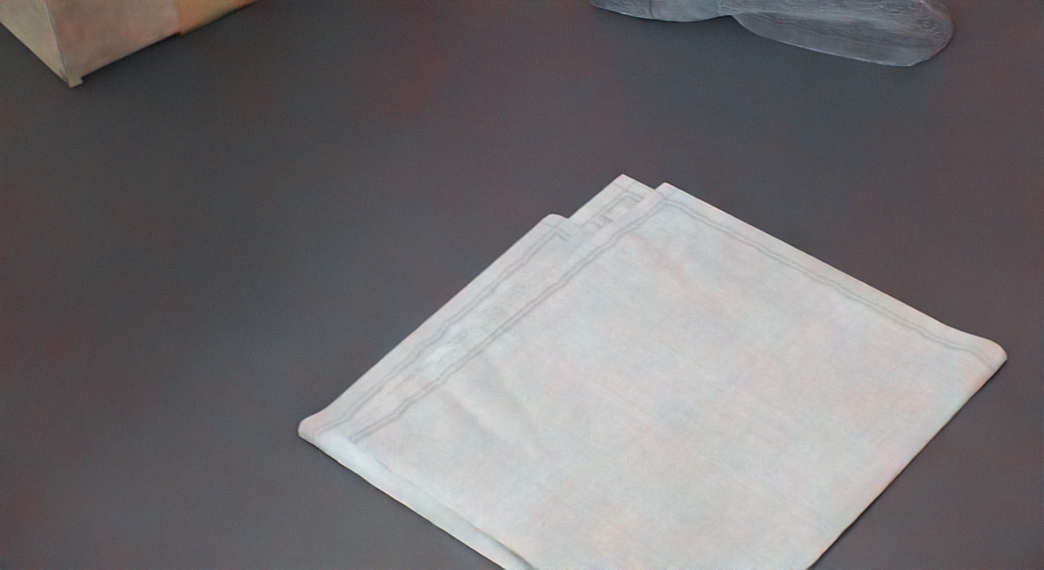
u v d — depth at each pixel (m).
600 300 0.685
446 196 0.740
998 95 0.763
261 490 0.636
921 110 0.760
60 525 0.631
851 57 0.786
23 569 0.618
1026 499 0.612
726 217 0.717
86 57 0.801
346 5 0.840
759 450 0.628
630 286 0.690
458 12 0.830
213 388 0.672
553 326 0.677
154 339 0.692
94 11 0.791
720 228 0.713
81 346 0.692
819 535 0.601
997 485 0.617
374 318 0.693
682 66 0.791
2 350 0.693
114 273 0.720
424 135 0.769
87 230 0.739
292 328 0.692
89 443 0.657
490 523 0.611
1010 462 0.624
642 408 0.645
